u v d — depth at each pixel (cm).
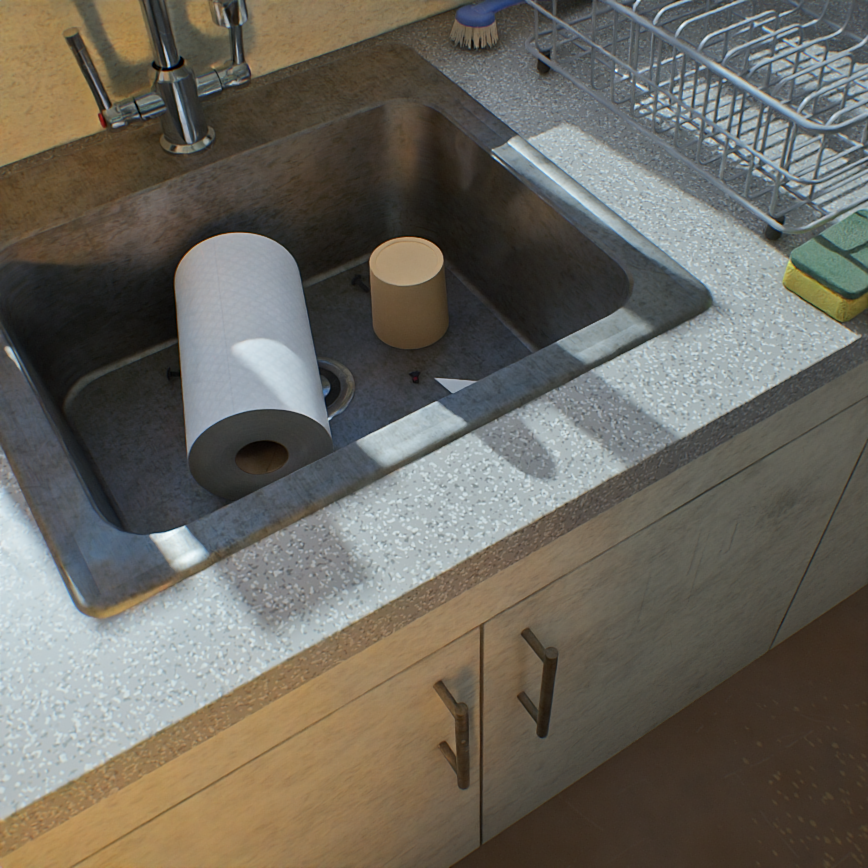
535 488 69.0
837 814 143.3
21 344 90.7
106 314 97.8
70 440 85.1
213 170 94.7
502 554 67.9
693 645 120.9
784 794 145.4
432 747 95.4
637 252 84.2
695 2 111.5
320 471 70.3
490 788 113.8
